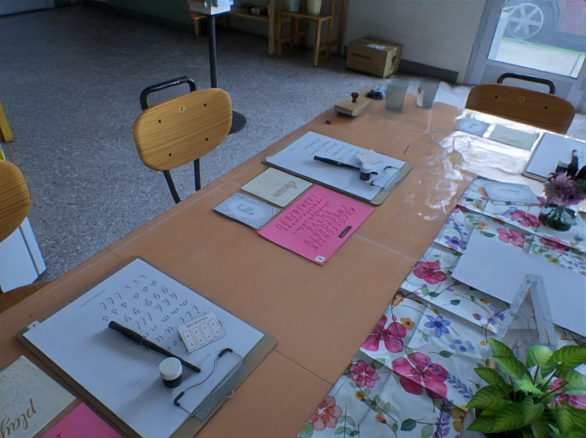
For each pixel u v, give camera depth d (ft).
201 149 4.976
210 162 8.770
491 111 5.794
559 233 3.303
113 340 2.315
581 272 2.965
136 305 2.512
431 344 2.424
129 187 7.918
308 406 2.101
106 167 8.414
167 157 4.638
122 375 2.156
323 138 4.307
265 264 2.869
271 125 10.259
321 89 12.255
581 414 1.545
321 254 2.969
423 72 13.634
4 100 10.585
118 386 2.108
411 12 13.010
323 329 2.472
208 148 5.043
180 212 3.264
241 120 10.270
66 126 9.675
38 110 10.243
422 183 3.775
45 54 13.375
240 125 10.065
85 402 2.055
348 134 4.450
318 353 2.343
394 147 4.279
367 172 3.667
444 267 2.931
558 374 1.519
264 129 10.073
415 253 3.036
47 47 13.913
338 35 14.452
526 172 4.004
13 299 3.743
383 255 3.002
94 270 2.741
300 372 2.246
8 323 2.387
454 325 2.540
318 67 13.737
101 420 1.987
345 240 3.101
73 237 6.757
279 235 3.105
